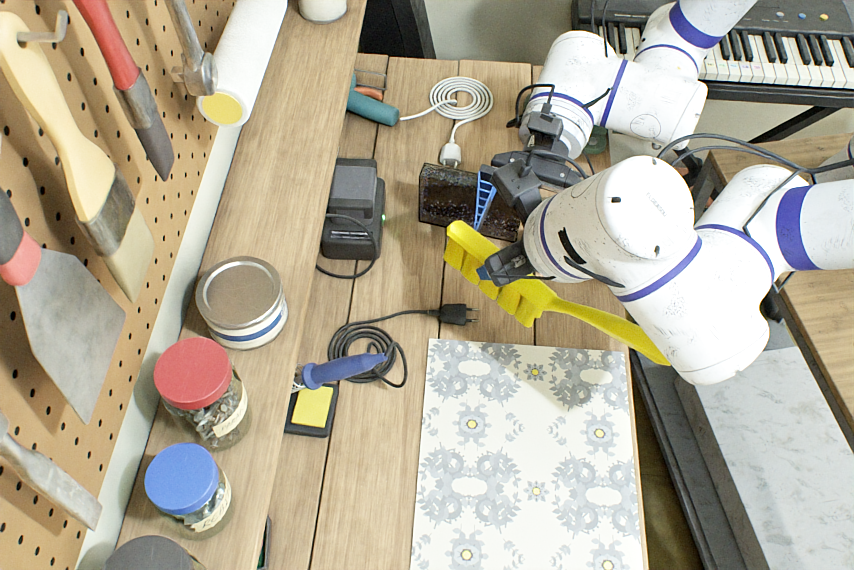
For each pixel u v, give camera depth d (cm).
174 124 68.3
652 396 185.1
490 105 135.5
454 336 108.6
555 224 76.8
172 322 77.2
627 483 96.3
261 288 76.6
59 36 36.5
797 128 179.7
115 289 58.5
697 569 176.0
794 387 175.5
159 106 64.6
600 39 109.2
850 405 109.7
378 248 113.8
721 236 76.3
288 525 92.8
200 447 63.1
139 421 70.5
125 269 49.3
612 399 103.0
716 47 158.8
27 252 38.1
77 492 44.1
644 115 106.4
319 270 114.7
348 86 102.2
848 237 69.7
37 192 46.7
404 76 140.3
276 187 90.9
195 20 71.8
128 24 57.6
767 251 76.0
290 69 103.2
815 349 115.1
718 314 71.9
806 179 134.9
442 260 116.3
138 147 60.9
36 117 39.7
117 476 66.4
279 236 86.7
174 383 63.9
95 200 44.9
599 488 95.9
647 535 180.3
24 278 38.0
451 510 93.9
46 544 50.7
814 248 72.8
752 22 161.0
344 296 112.1
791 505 159.6
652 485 187.3
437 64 142.4
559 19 189.9
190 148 72.8
